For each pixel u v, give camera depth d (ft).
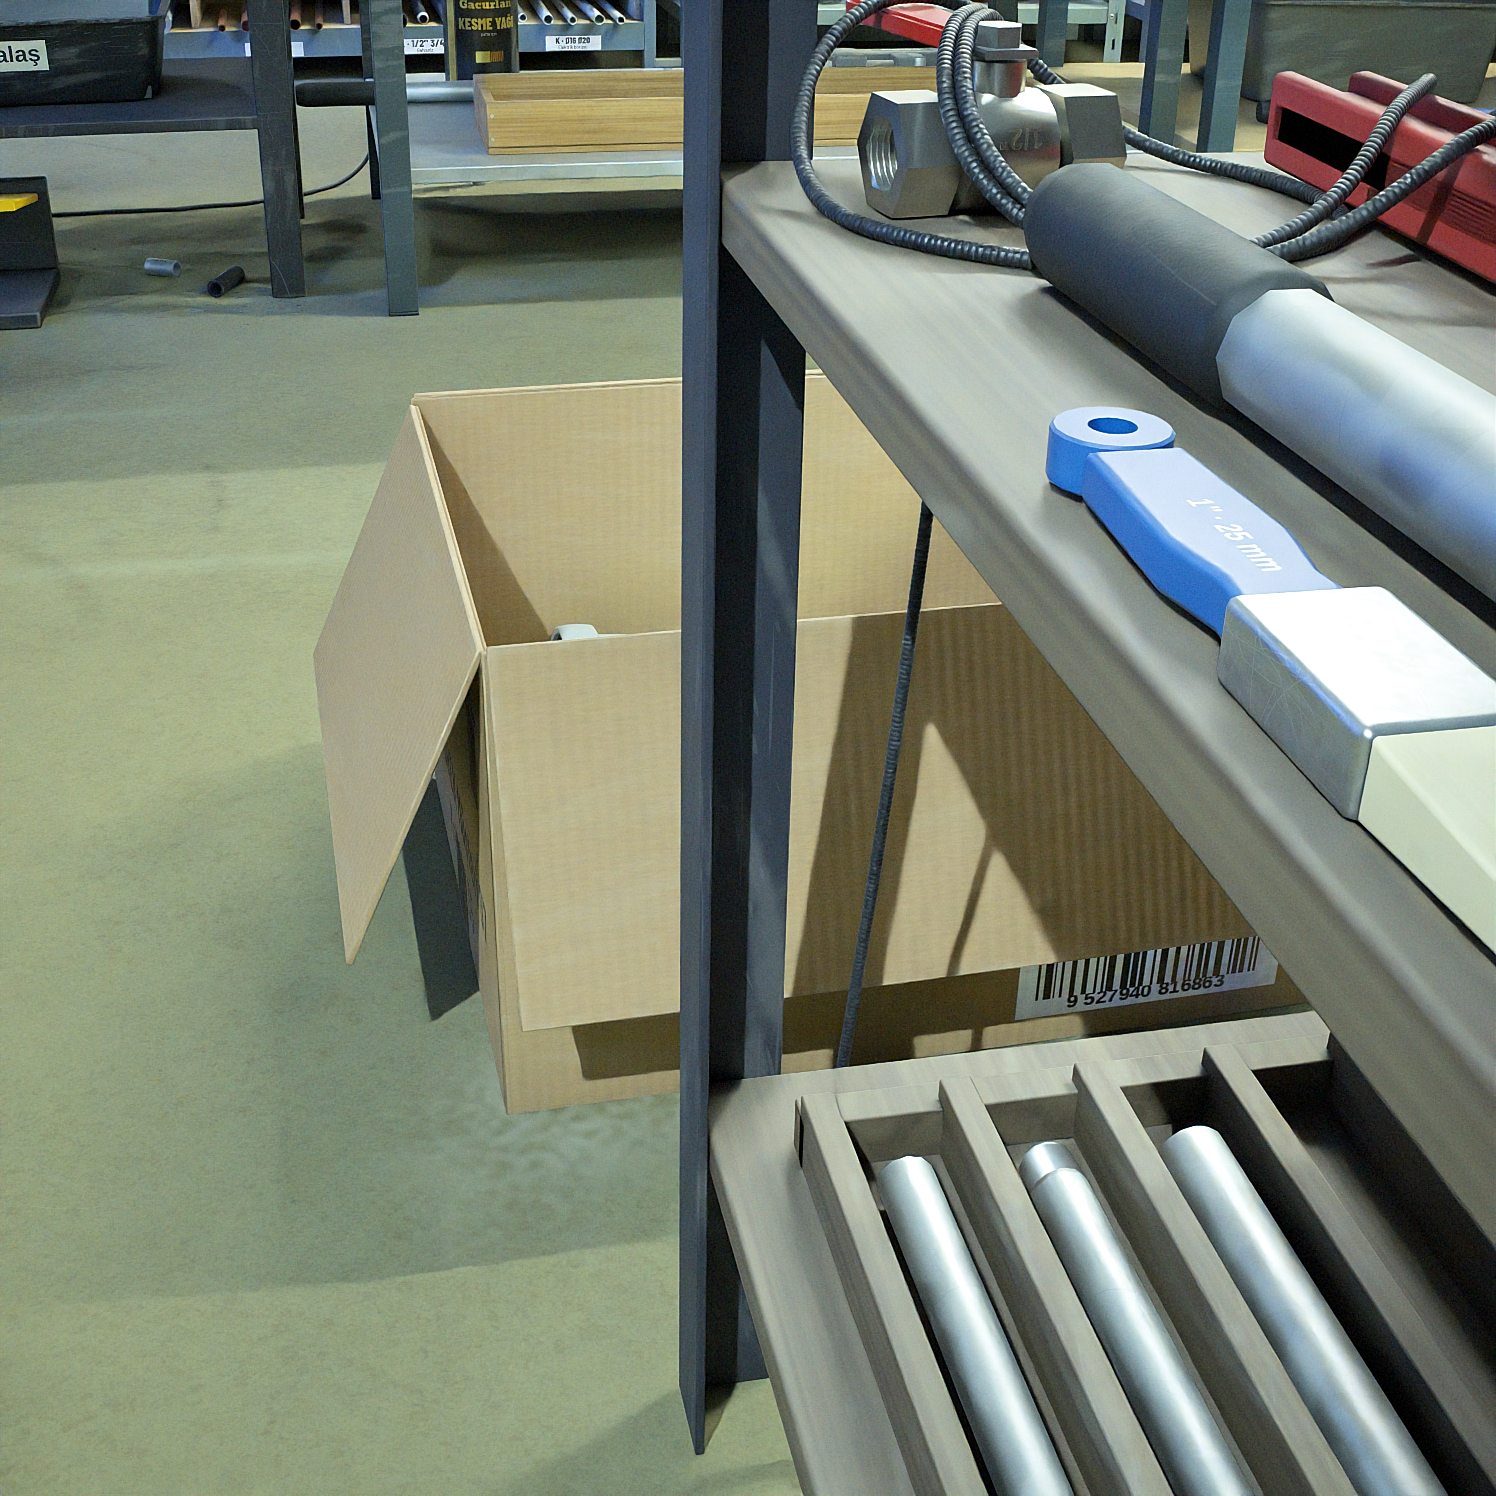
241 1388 2.706
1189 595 0.950
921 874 3.003
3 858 3.921
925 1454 1.834
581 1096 3.260
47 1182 3.072
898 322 1.420
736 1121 2.387
